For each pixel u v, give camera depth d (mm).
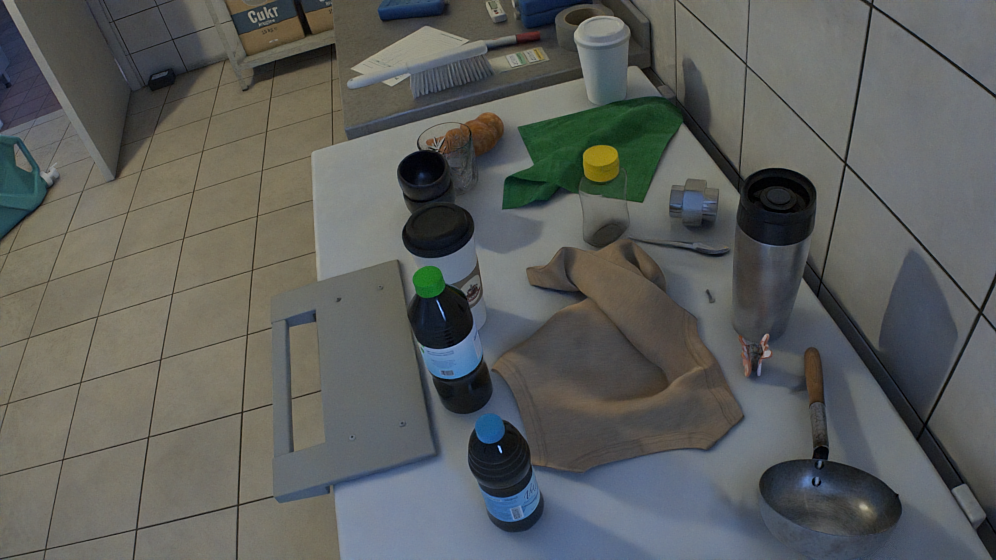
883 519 616
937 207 643
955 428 695
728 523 674
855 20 685
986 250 585
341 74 1446
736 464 717
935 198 642
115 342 2233
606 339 833
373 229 1073
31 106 3767
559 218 1026
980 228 586
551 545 689
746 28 931
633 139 1129
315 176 1198
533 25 1450
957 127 581
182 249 2524
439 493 748
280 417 843
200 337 2188
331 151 1245
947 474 726
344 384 861
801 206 710
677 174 1056
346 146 1248
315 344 2093
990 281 590
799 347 805
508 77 1328
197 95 3393
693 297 884
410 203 1015
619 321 830
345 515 745
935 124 611
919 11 582
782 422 742
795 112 875
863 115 725
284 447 812
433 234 786
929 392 732
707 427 748
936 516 634
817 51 776
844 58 727
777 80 892
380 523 733
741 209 710
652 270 881
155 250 2548
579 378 819
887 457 689
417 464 777
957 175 600
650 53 1337
